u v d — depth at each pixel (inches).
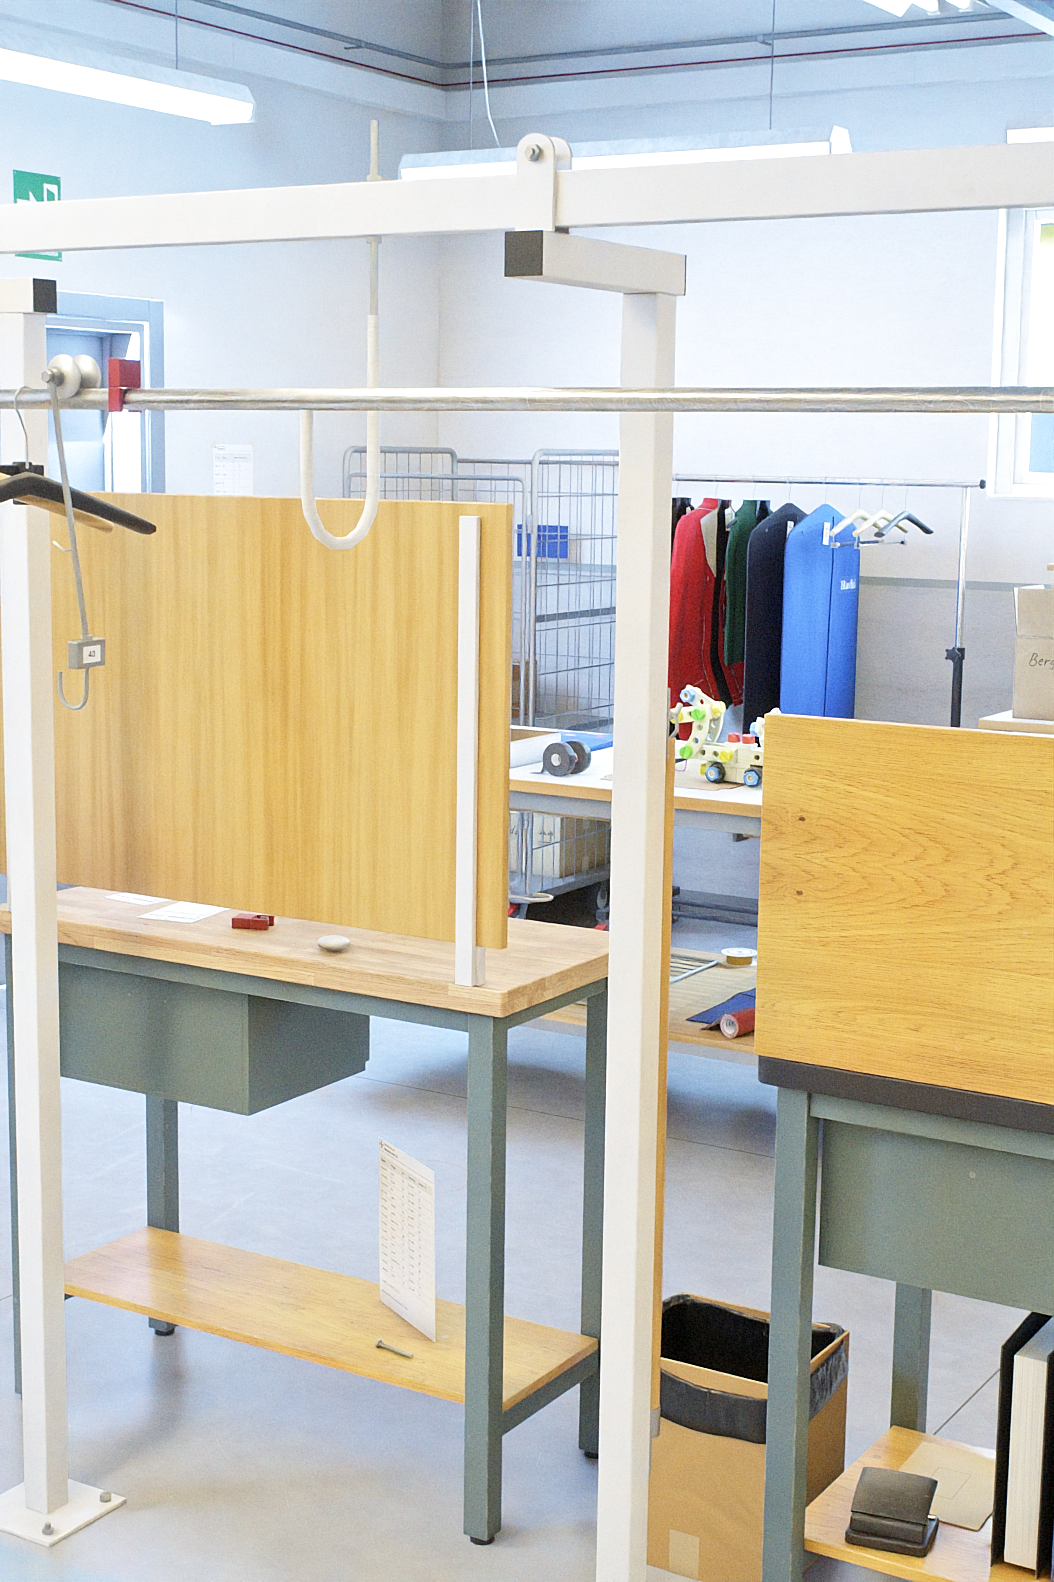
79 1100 228.28
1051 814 107.05
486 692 128.40
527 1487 144.62
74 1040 152.24
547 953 139.98
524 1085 235.90
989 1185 114.08
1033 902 108.08
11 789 133.07
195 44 276.23
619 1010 110.35
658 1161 114.29
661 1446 133.14
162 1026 147.84
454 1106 228.03
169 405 102.17
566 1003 139.27
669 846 111.82
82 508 110.82
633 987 109.76
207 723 139.61
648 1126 111.46
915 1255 116.76
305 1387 159.50
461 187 98.27
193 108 231.11
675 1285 179.98
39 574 131.03
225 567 137.31
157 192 276.86
